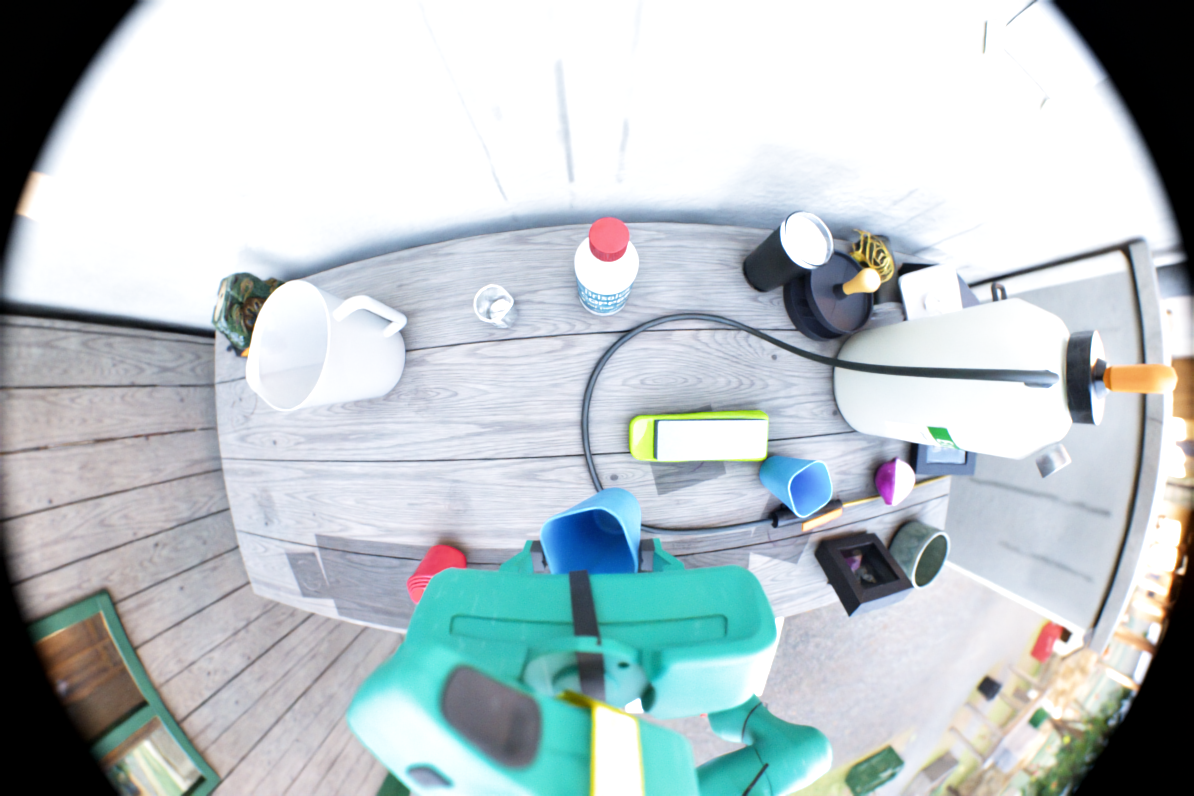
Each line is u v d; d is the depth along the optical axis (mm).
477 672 70
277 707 518
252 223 271
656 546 215
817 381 437
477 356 434
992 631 1417
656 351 435
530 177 346
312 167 229
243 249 316
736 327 422
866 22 95
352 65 135
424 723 51
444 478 443
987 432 188
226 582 520
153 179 111
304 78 125
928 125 167
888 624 1370
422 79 173
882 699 1414
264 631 597
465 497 444
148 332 352
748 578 160
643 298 432
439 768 51
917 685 1419
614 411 439
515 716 65
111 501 236
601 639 121
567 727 68
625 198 409
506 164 314
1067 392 108
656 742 72
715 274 430
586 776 55
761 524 427
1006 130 112
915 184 268
